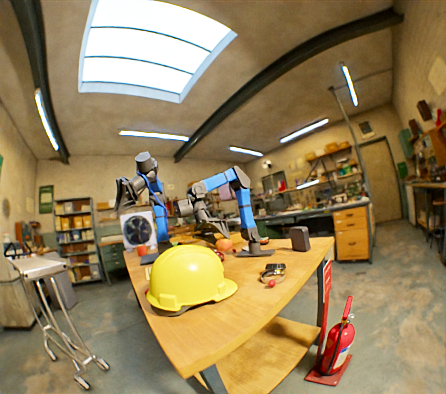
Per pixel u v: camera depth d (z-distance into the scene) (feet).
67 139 6.269
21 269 0.785
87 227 7.805
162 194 2.661
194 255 1.307
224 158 17.069
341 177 6.746
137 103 6.198
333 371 1.044
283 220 7.960
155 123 8.296
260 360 1.770
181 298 1.068
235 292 1.386
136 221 4.899
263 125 10.922
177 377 1.816
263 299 1.156
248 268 1.982
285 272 1.586
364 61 3.493
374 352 0.897
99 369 1.310
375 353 0.851
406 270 2.449
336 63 4.436
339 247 5.617
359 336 1.647
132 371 1.713
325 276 1.619
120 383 1.151
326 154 11.418
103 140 8.133
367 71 4.118
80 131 6.288
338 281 4.396
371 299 2.579
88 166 9.045
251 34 3.572
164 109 7.278
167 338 0.777
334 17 1.749
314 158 12.308
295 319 3.345
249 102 7.987
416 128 3.227
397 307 1.519
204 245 4.307
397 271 2.814
